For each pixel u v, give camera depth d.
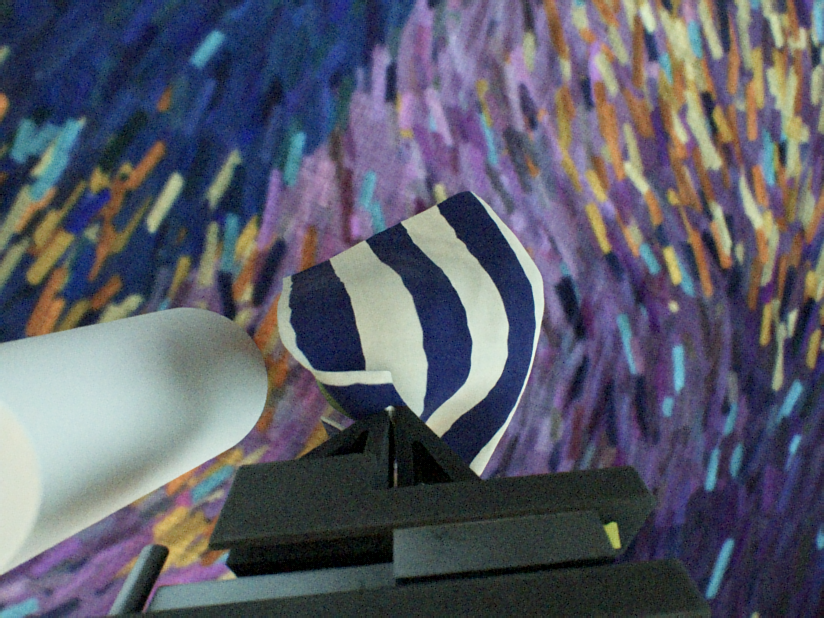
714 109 0.218
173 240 0.187
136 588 0.064
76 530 0.098
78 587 0.187
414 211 0.200
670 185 0.216
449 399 0.165
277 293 0.193
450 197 0.197
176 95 0.185
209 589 0.065
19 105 0.178
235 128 0.189
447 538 0.065
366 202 0.197
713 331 0.222
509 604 0.054
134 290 0.186
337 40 0.193
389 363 0.125
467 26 0.200
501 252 0.178
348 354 0.123
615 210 0.213
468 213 0.192
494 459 0.209
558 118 0.208
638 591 0.055
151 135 0.184
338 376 0.108
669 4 0.213
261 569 0.073
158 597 0.065
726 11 0.217
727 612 0.229
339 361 0.122
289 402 0.196
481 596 0.055
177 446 0.125
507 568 0.061
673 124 0.215
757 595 0.231
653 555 0.222
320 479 0.074
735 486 0.227
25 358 0.092
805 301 0.228
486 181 0.204
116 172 0.183
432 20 0.198
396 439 0.112
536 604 0.054
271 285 0.193
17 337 0.180
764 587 0.231
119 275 0.185
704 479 0.224
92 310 0.184
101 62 0.181
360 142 0.196
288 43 0.190
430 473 0.114
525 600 0.055
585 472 0.071
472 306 0.147
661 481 0.221
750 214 0.223
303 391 0.196
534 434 0.211
